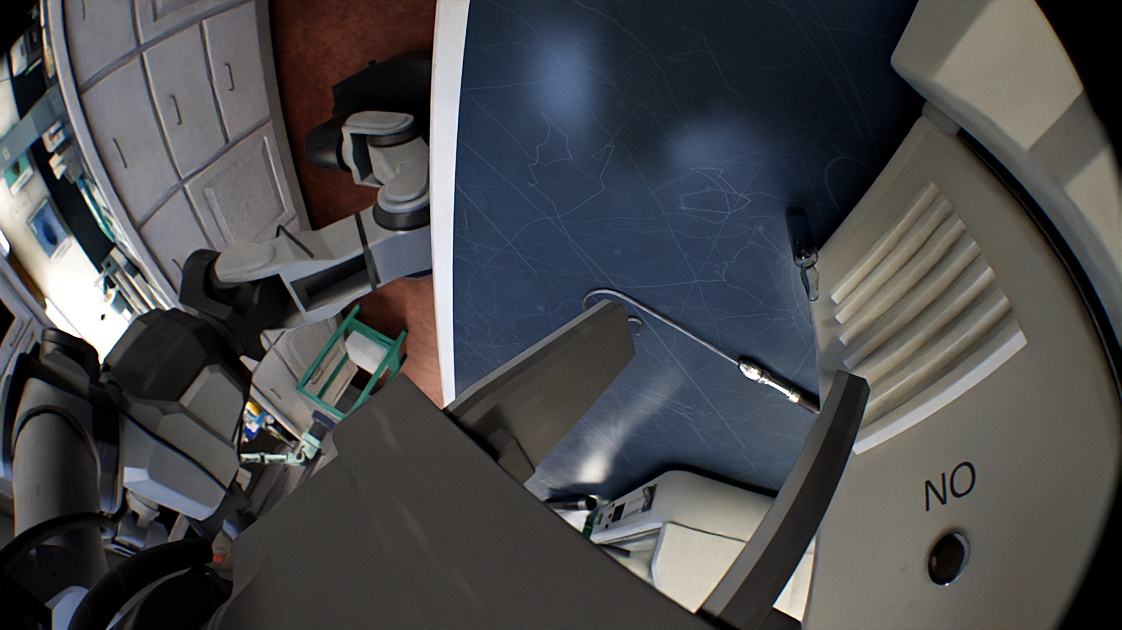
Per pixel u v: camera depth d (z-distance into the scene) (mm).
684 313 198
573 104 134
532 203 180
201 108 765
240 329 511
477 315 269
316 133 860
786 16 76
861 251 94
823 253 120
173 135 707
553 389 101
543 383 98
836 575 57
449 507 53
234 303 534
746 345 197
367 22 846
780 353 191
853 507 63
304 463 1791
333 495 64
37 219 406
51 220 487
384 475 62
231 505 528
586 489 503
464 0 109
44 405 75
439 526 50
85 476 85
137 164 615
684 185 144
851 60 76
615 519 417
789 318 171
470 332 290
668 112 123
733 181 133
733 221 147
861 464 67
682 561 277
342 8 811
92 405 136
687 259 172
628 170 149
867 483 63
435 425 69
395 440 69
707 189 141
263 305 560
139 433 292
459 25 119
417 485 58
